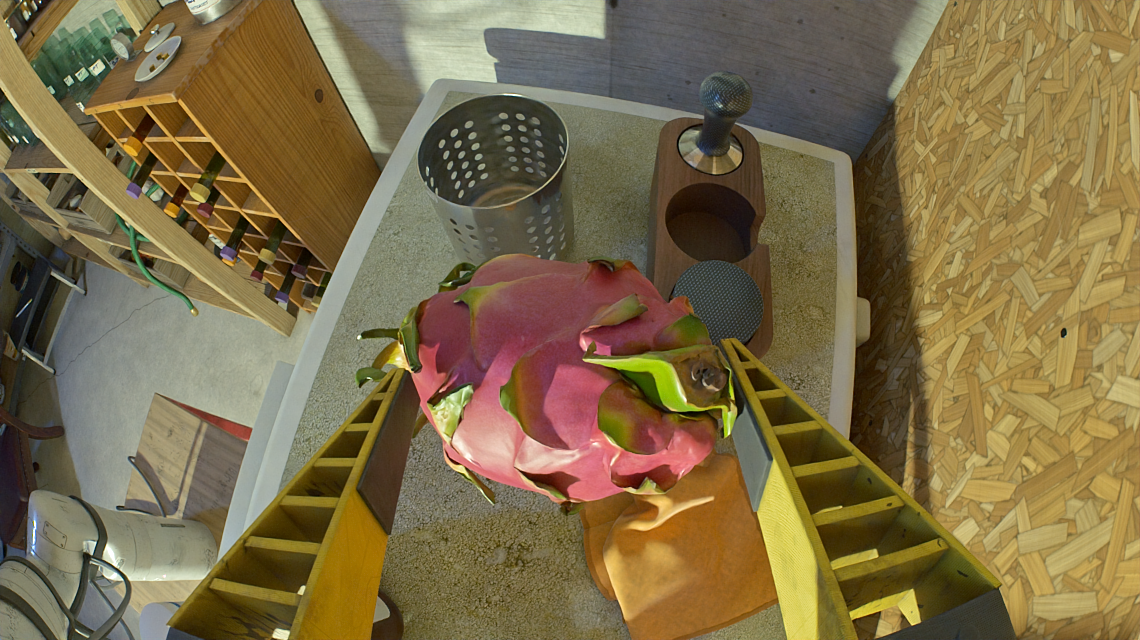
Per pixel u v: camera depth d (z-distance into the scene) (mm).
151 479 587
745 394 102
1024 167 273
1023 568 198
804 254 465
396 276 473
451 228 386
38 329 1305
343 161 907
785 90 605
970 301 347
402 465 111
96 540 322
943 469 337
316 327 458
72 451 1240
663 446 98
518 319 119
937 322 400
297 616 63
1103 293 177
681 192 402
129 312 1449
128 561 371
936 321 402
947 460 335
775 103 633
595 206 493
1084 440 177
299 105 728
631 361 91
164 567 435
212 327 1405
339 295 469
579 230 483
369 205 509
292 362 1349
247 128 626
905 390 437
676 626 347
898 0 408
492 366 117
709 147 395
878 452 462
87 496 1177
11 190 1014
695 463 104
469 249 406
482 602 362
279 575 82
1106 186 170
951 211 394
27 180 777
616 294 119
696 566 349
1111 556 116
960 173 379
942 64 406
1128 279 151
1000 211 310
